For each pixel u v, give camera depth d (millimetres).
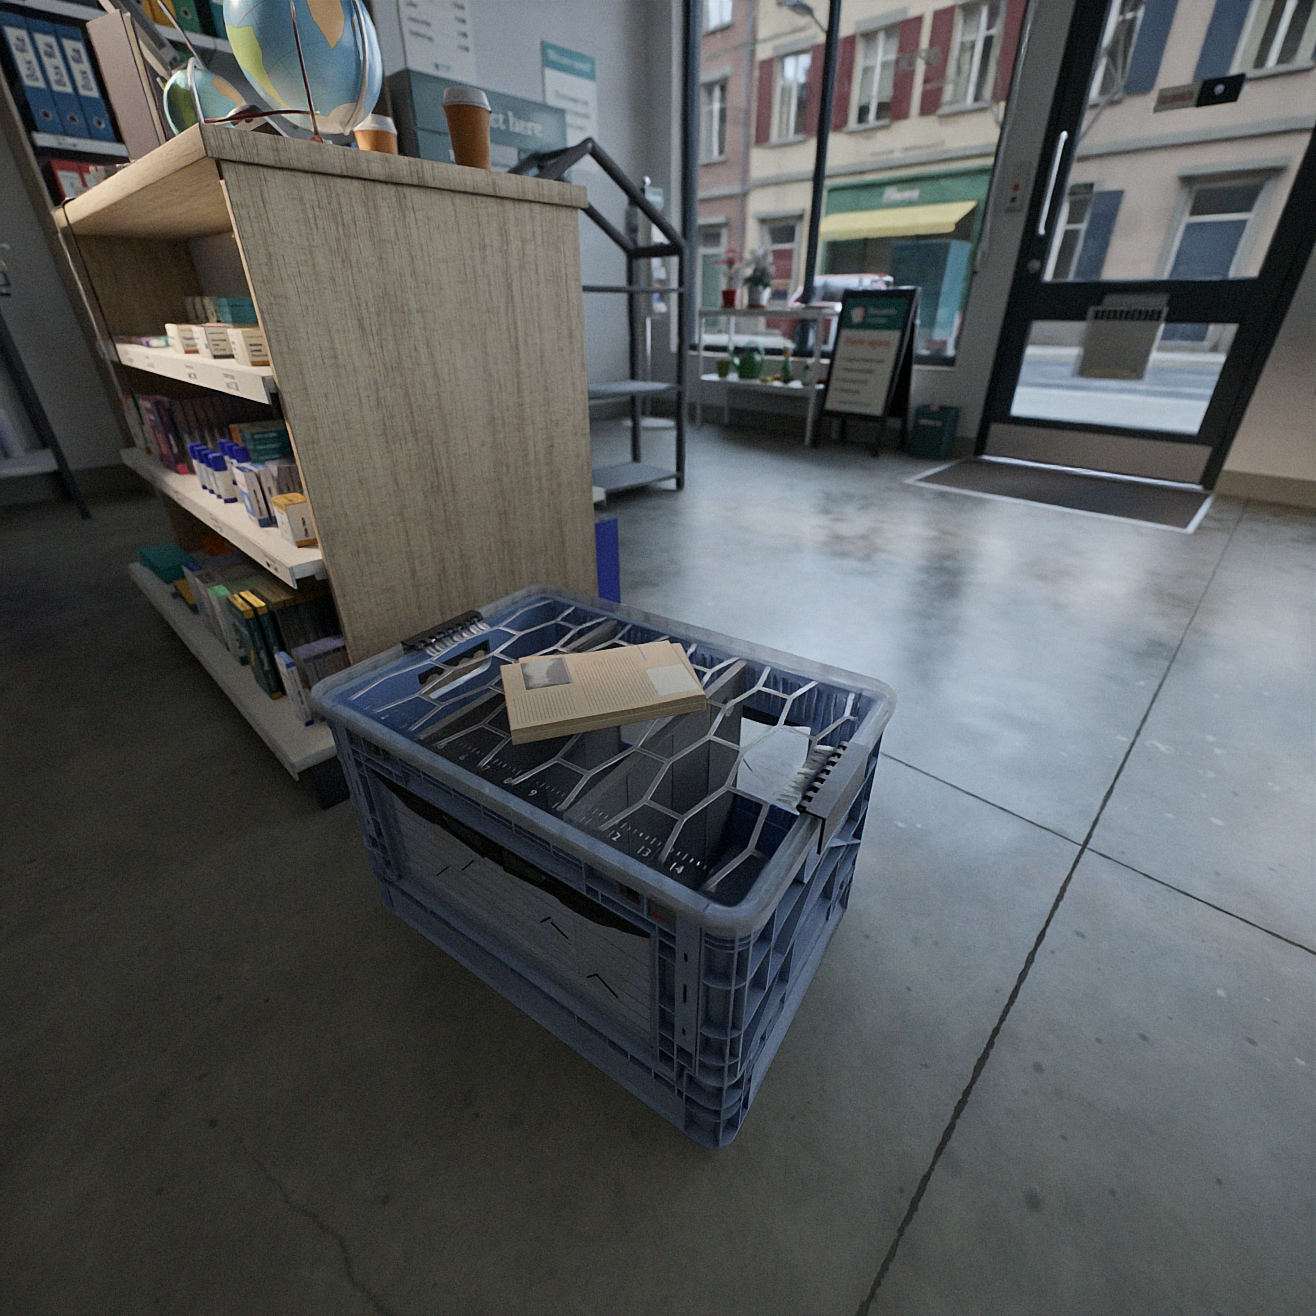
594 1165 649
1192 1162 653
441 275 952
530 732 658
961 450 3754
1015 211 3193
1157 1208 620
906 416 3823
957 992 814
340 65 875
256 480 1083
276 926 897
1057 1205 621
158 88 2667
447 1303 559
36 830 1059
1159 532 2492
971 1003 802
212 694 1431
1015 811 1108
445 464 1055
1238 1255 589
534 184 998
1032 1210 618
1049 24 2876
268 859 1006
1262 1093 711
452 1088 712
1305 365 2694
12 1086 712
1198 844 1041
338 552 975
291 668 1063
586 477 1284
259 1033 765
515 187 978
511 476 1155
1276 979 832
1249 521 2626
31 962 847
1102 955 862
